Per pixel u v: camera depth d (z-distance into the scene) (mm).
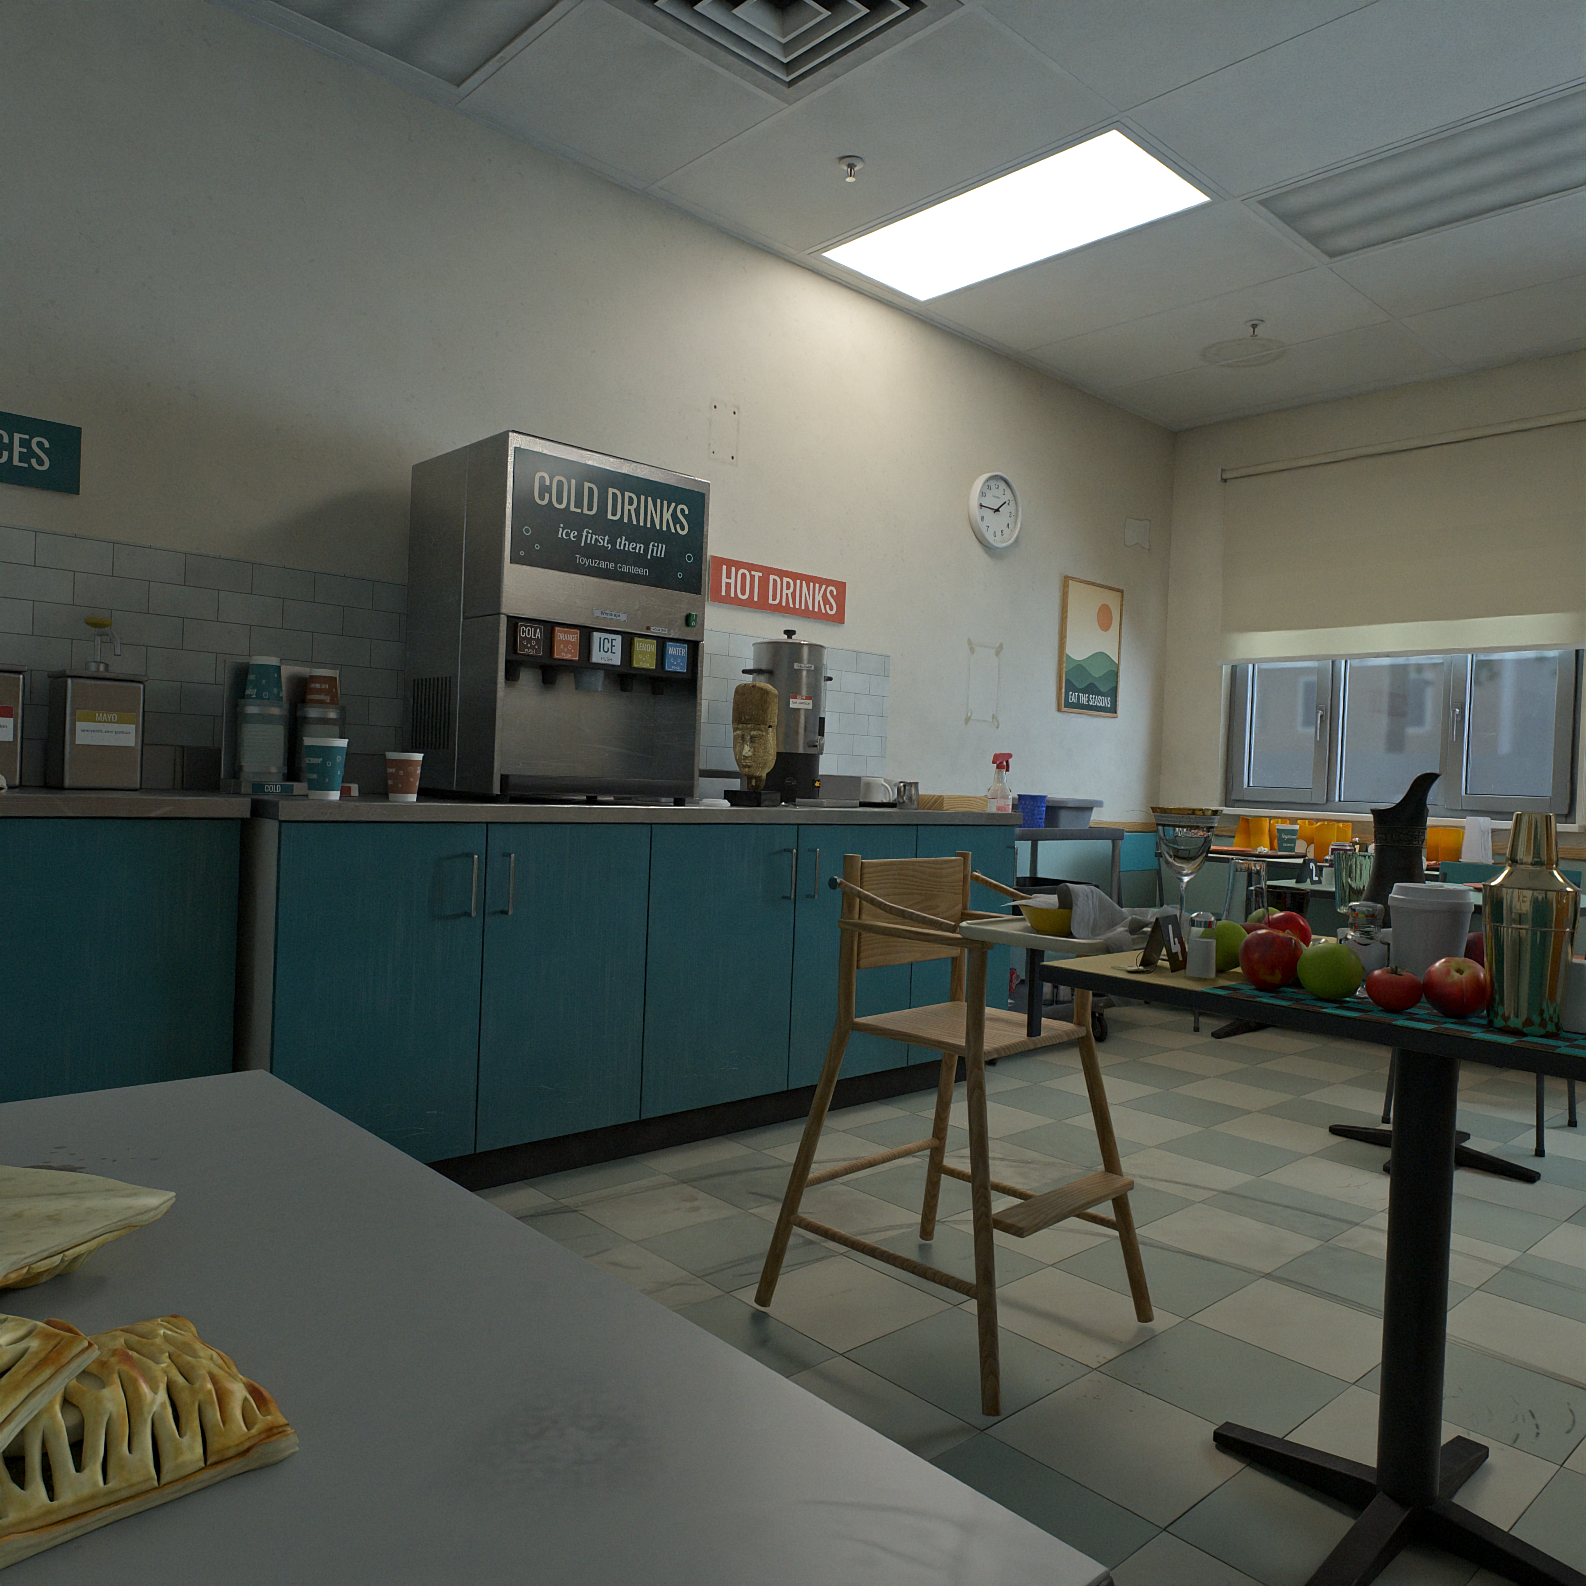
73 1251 515
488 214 3276
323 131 2966
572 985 2821
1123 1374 2009
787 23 2752
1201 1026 5054
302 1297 528
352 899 2452
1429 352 4623
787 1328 2127
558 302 3435
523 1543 367
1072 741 5270
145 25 2689
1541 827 1246
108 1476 374
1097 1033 4668
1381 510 5036
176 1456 385
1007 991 3982
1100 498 5350
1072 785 5282
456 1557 359
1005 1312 2228
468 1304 528
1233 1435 1782
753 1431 435
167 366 2745
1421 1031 1269
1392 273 3947
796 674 3710
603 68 2976
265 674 2643
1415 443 4903
